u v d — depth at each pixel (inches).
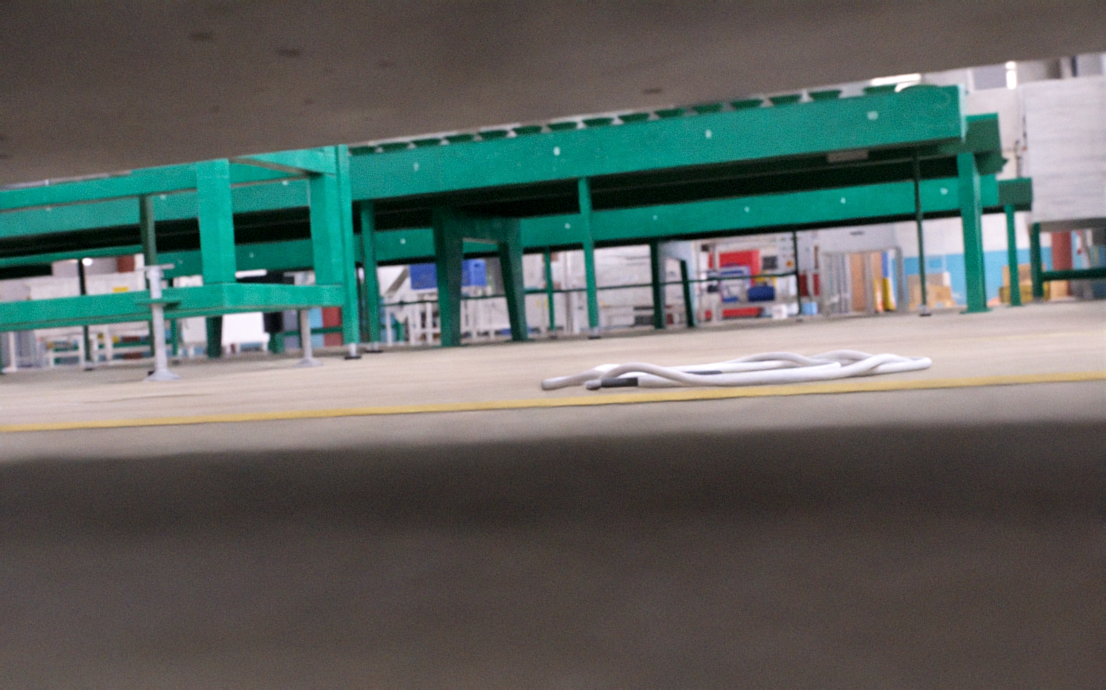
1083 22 17.98
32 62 16.19
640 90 20.93
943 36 18.30
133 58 16.34
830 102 188.16
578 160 200.28
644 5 15.37
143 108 19.66
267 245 348.58
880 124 186.09
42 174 25.77
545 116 22.85
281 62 17.13
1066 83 384.38
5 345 996.22
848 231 446.99
